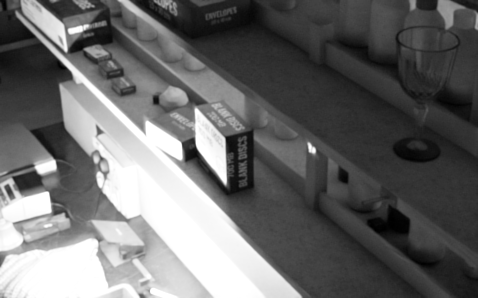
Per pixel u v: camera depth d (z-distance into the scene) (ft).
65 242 7.448
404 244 5.089
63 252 7.111
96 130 8.241
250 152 5.490
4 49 16.022
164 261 7.207
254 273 6.229
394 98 4.449
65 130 9.117
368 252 5.031
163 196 7.171
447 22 12.300
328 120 4.354
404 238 5.139
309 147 5.238
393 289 4.745
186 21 5.230
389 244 4.877
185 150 5.871
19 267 6.997
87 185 8.209
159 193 7.233
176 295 6.836
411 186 3.832
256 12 5.422
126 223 7.676
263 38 5.230
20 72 16.844
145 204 7.608
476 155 4.026
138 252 7.222
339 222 5.243
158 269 7.118
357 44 5.081
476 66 4.381
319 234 5.188
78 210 7.857
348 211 5.159
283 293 6.036
